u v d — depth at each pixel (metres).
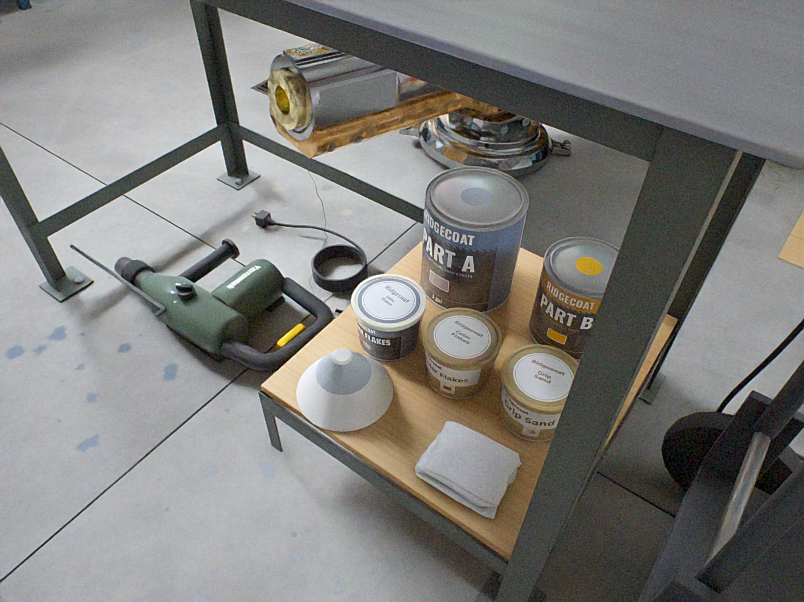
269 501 1.005
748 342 1.261
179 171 1.642
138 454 1.060
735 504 0.718
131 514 0.986
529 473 0.858
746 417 0.822
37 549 0.947
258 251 1.427
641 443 1.093
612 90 0.316
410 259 1.160
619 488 1.032
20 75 1.996
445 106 1.415
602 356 0.466
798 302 1.343
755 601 0.791
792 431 0.791
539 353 0.891
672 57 0.343
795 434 0.791
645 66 0.335
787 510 0.512
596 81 0.322
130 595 0.901
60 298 1.303
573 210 1.555
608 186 1.630
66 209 1.279
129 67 2.048
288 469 1.045
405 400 0.939
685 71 0.332
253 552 0.947
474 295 1.028
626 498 1.020
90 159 1.673
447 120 1.654
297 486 1.024
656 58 0.342
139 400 1.136
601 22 0.375
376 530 0.975
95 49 2.136
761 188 1.636
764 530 0.542
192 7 1.316
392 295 0.966
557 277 0.918
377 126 1.318
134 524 0.974
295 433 1.094
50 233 1.273
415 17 0.376
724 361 1.225
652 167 0.355
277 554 0.946
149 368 1.188
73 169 1.639
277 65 1.239
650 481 1.042
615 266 0.411
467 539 0.815
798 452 1.086
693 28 0.372
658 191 0.362
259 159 1.687
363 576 0.926
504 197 0.984
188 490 1.016
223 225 1.489
